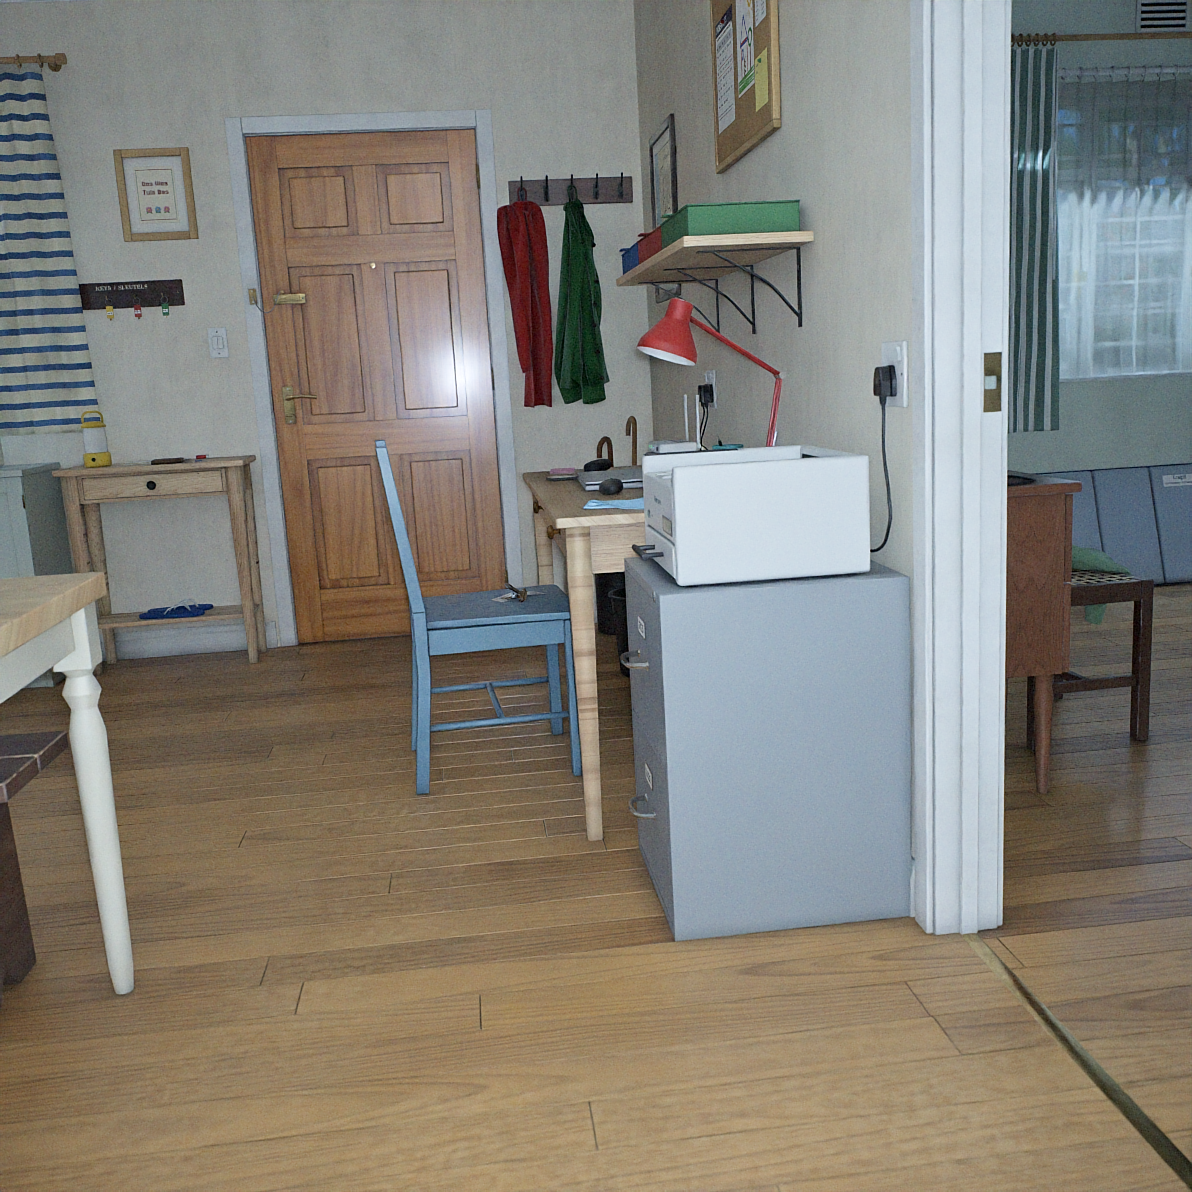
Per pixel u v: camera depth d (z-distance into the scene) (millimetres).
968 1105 1692
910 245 2061
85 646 2006
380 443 3294
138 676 4577
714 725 2156
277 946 2293
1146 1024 1868
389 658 4646
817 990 2024
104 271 4627
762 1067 1811
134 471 4476
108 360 4688
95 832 2071
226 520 4853
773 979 2068
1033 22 4875
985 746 2134
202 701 4152
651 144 4416
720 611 2118
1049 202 4860
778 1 2730
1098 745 3183
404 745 3521
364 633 5005
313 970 2190
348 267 4745
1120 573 3238
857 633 2156
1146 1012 1901
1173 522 5232
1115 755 3098
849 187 2349
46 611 1770
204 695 4233
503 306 4816
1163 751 3108
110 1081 1869
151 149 4552
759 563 2152
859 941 2186
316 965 2209
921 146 1946
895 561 2252
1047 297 4943
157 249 4635
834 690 2171
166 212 4608
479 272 4795
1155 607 4798
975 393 2003
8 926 2164
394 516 2955
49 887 2630
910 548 2170
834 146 2419
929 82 1917
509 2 4624
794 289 2779
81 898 2563
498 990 2082
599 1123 1698
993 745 2136
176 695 4255
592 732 2674
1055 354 4996
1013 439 5188
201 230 4642
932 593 2077
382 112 4631
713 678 2139
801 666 2155
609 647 4627
